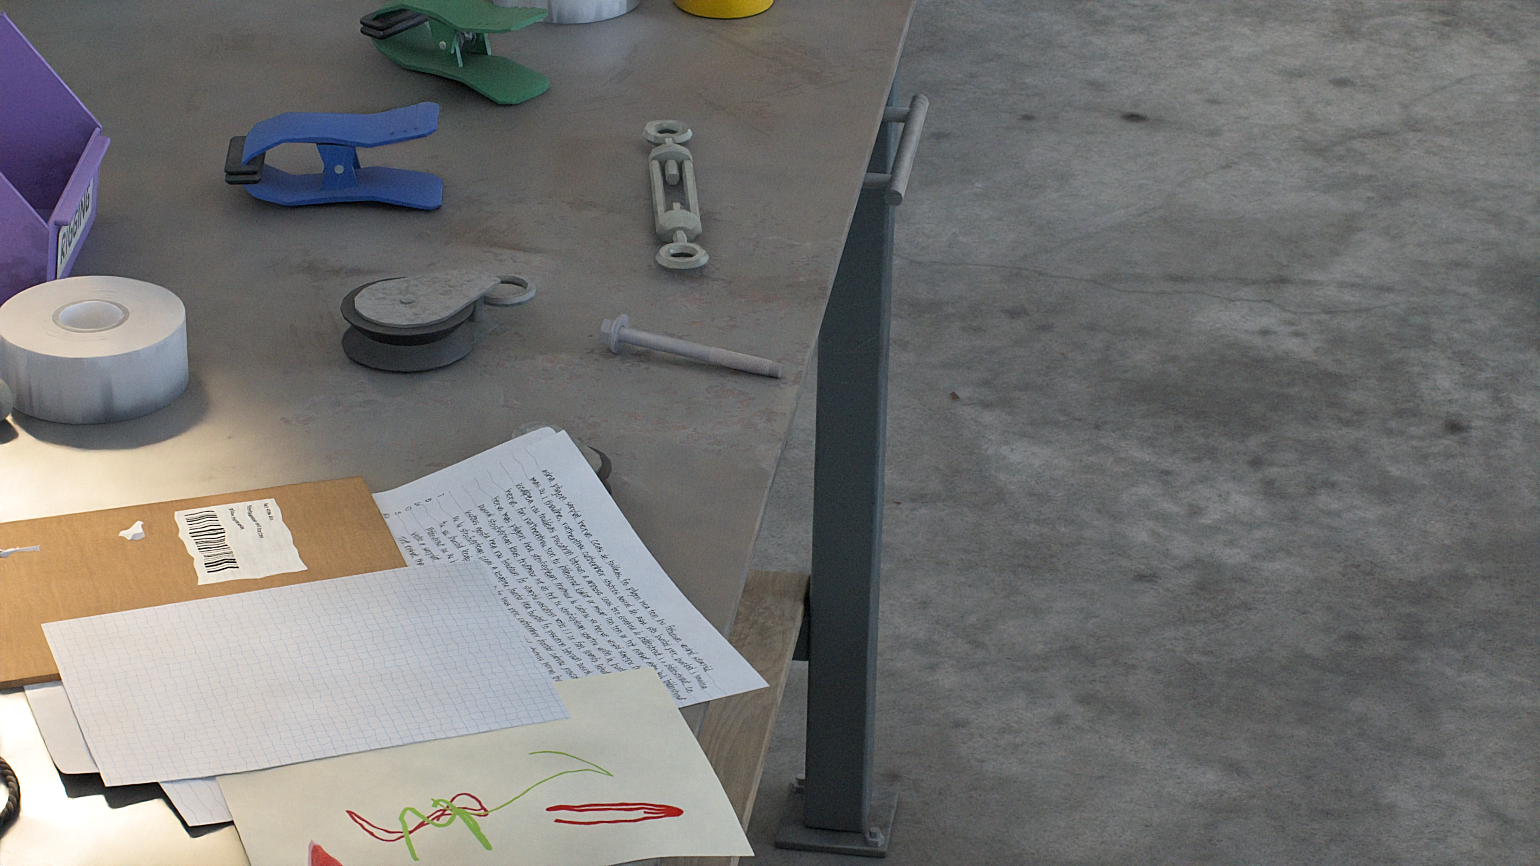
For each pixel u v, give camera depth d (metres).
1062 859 3.230
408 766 1.771
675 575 1.927
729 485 2.008
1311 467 3.828
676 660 1.855
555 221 2.282
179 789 1.748
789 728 3.398
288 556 1.927
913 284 4.169
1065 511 3.743
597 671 1.845
